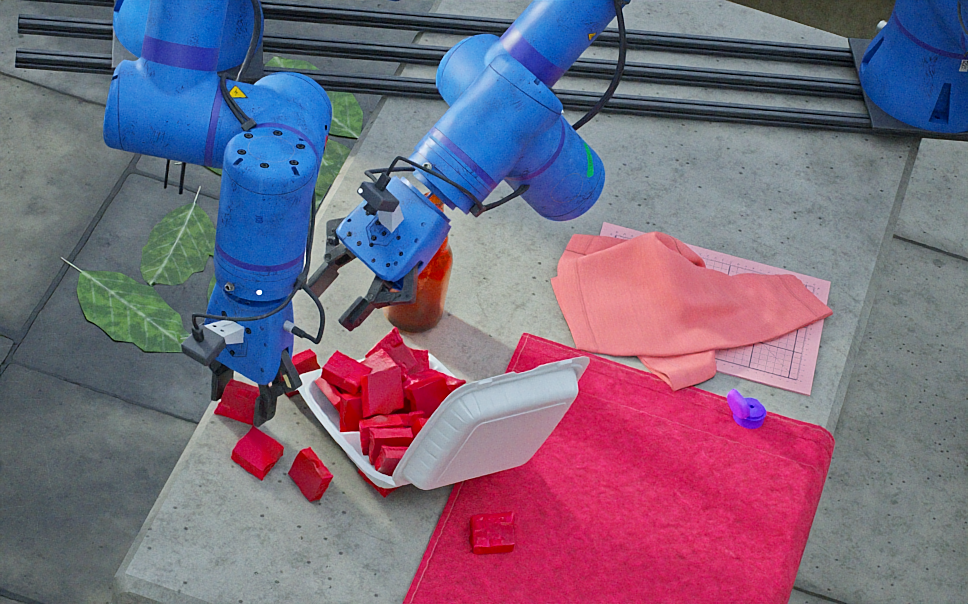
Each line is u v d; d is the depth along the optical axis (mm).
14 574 4159
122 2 3782
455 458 3136
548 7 3408
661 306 3547
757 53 4003
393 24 3919
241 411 3312
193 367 4536
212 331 3176
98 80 5029
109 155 4884
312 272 3533
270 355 3210
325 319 3474
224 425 3315
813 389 3519
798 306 3611
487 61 3444
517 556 3229
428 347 3466
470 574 3197
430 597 3163
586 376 3466
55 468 4328
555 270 3607
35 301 4590
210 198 4843
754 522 3327
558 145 3321
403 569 3193
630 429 3410
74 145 4889
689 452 3397
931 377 4795
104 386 4473
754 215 3751
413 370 3380
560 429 3391
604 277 3583
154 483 4338
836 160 3866
